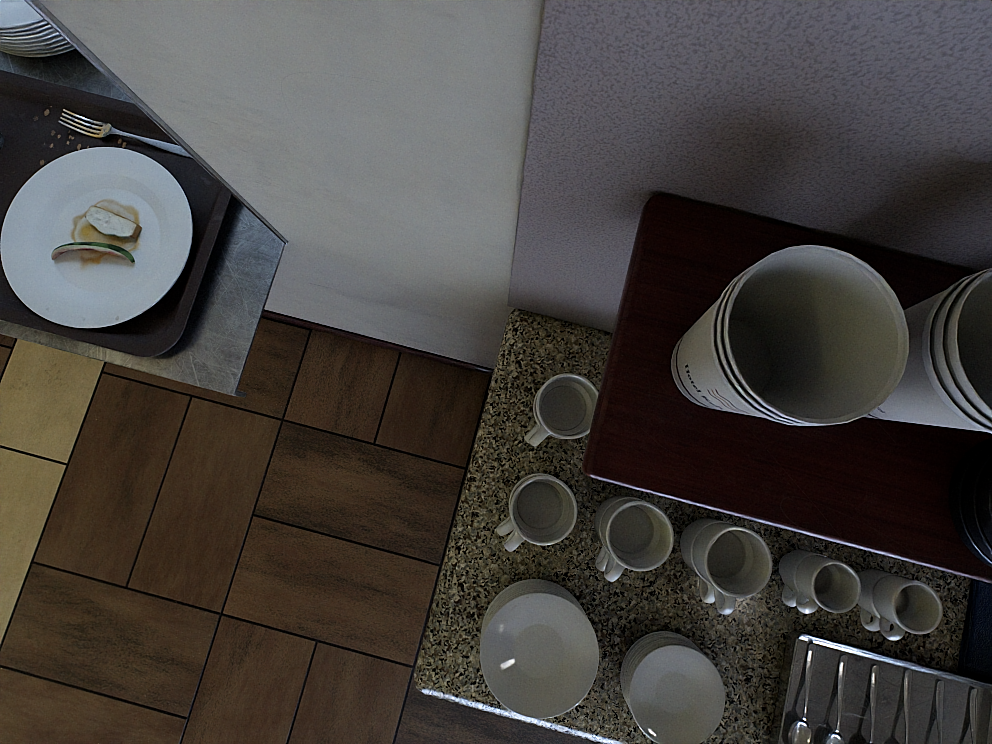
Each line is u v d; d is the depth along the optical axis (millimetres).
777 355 302
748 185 314
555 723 670
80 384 1617
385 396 1623
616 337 336
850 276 235
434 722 1499
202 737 1487
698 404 322
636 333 330
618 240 435
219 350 723
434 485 1588
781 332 293
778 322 290
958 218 293
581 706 672
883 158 262
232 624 1528
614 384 325
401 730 1495
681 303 333
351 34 291
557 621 622
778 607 691
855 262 229
